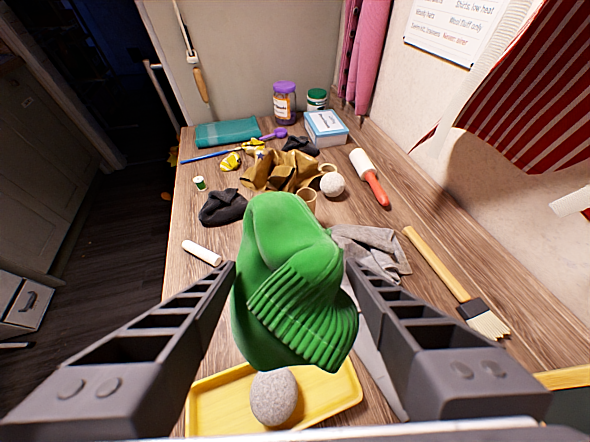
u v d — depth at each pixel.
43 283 1.265
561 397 0.270
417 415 0.058
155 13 0.575
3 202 1.094
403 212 0.535
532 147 0.296
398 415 0.292
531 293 0.329
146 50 3.482
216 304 0.093
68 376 0.052
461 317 0.379
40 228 1.247
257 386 0.267
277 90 0.710
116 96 2.876
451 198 0.442
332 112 0.765
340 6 0.675
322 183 0.533
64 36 1.807
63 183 1.466
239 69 0.725
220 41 0.656
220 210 0.496
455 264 0.445
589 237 0.271
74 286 1.325
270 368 0.130
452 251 0.453
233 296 0.127
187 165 0.648
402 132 0.545
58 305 1.252
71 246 1.487
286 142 0.679
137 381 0.051
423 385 0.055
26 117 1.306
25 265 1.127
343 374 0.323
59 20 2.185
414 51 0.458
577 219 0.277
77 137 1.673
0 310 1.015
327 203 0.553
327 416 0.274
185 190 0.579
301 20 0.674
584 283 0.284
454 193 0.440
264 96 0.813
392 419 0.294
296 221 0.125
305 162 0.559
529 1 0.158
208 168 0.640
